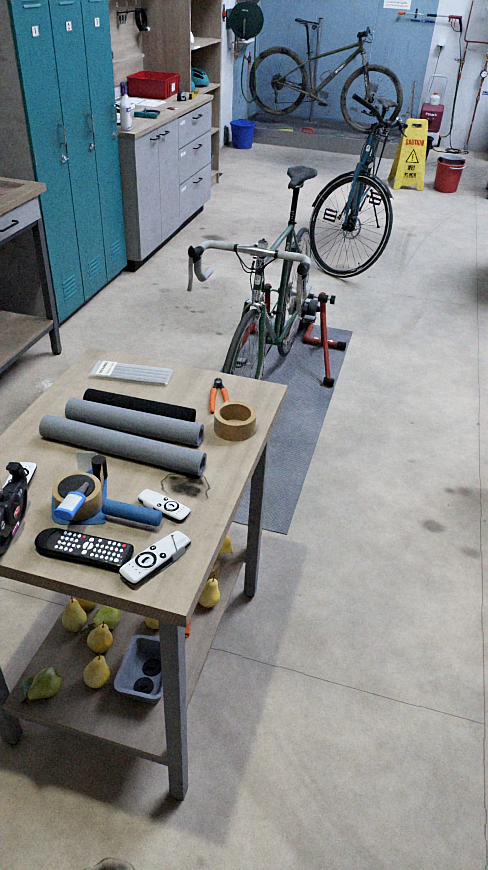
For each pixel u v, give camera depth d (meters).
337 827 1.641
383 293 4.293
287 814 1.661
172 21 4.749
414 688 1.966
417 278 4.525
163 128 4.202
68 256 3.545
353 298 4.208
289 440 2.934
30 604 2.148
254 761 1.766
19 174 3.121
